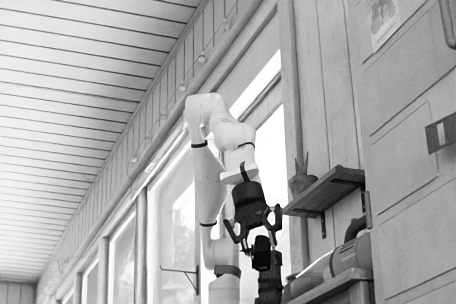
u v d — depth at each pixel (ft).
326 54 8.907
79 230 21.192
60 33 13.566
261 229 10.934
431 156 4.166
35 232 23.250
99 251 19.035
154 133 14.831
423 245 4.125
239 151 6.218
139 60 14.471
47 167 18.857
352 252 5.128
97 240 19.433
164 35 13.725
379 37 4.851
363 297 4.686
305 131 9.174
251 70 11.099
